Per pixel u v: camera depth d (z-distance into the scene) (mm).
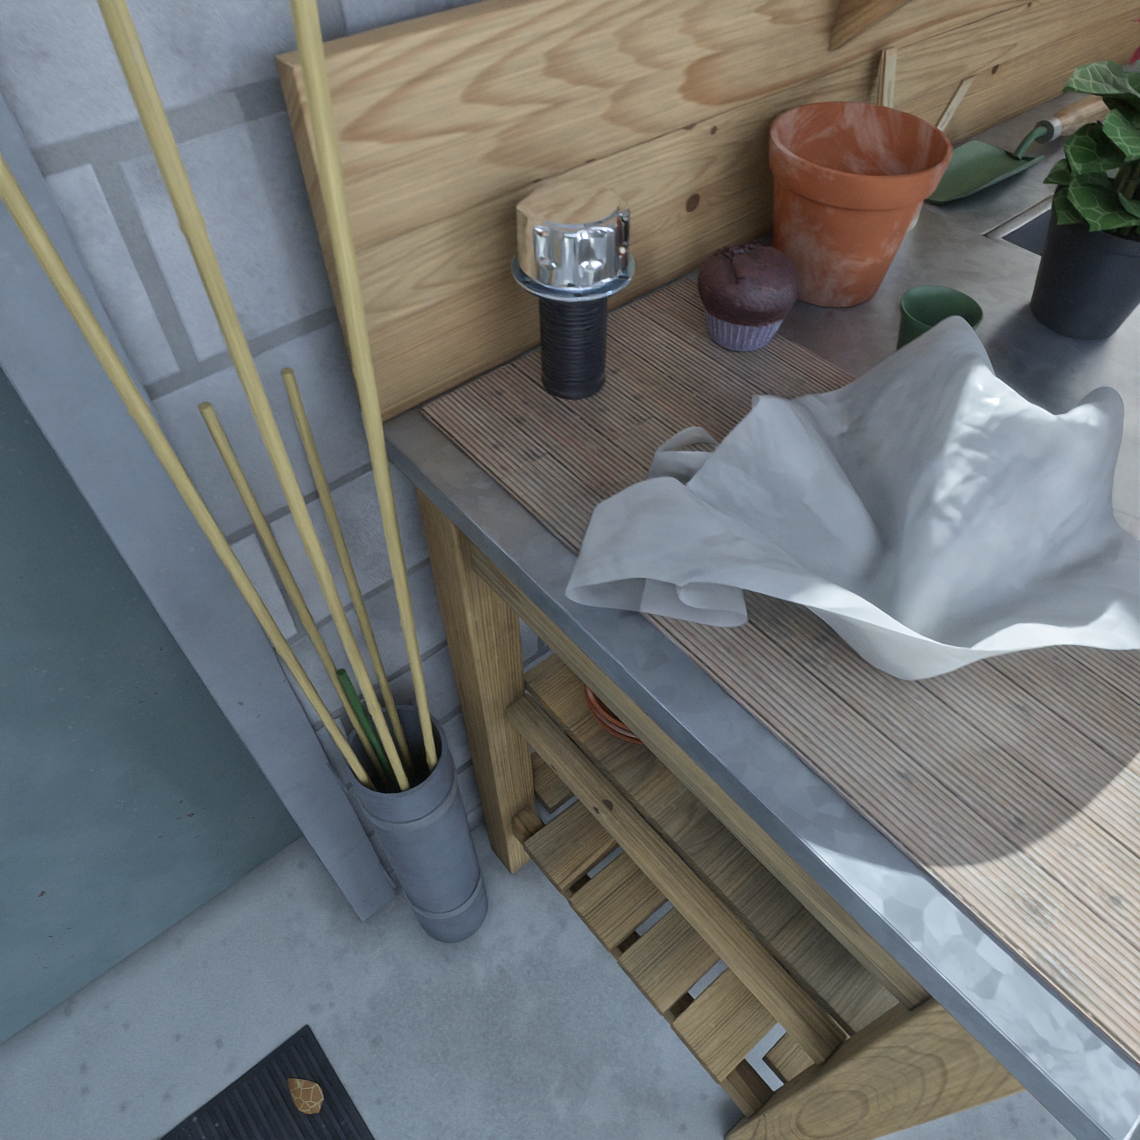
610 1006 1129
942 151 625
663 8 538
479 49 473
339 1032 1107
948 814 408
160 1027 1108
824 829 407
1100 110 897
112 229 442
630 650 475
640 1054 1092
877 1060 521
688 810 793
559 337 570
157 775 971
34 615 734
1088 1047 345
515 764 998
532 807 1125
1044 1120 1038
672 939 978
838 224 625
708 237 716
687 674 465
